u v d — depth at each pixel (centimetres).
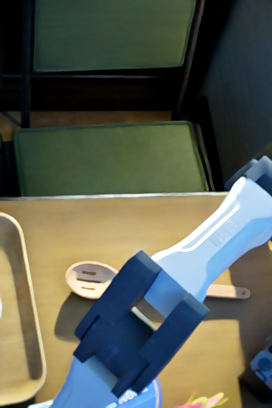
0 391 111.4
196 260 77.9
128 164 162.9
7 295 118.2
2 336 115.1
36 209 126.2
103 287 120.9
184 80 164.3
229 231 81.7
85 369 80.3
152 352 75.4
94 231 126.1
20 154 160.1
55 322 118.0
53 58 152.7
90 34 150.3
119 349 77.0
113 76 207.5
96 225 126.7
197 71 210.7
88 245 124.8
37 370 113.3
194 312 73.6
